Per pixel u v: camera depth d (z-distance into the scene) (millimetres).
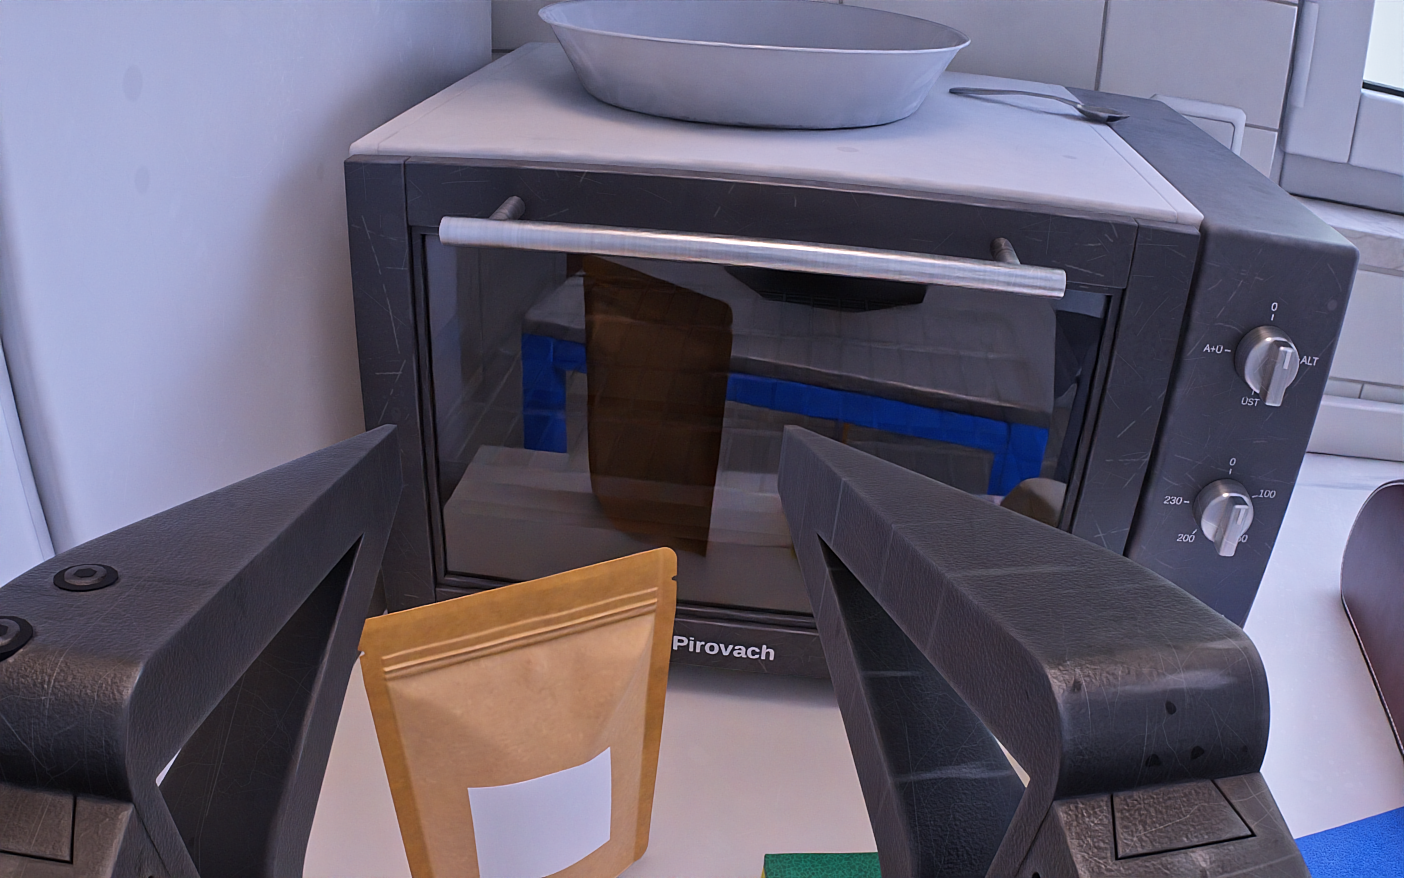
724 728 556
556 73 643
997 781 108
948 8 754
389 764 383
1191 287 443
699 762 533
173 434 409
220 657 85
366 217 479
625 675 402
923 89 539
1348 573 642
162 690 74
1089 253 436
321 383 553
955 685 91
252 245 461
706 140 493
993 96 648
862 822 496
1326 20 754
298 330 519
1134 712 72
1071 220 431
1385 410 808
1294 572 680
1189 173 505
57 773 68
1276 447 462
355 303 500
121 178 353
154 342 389
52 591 81
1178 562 498
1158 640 77
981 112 596
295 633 118
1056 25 745
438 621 365
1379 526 603
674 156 464
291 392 518
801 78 490
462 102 562
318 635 118
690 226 459
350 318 583
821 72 488
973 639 87
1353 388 829
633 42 496
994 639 83
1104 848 69
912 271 408
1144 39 737
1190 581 502
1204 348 448
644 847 474
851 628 122
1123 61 748
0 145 285
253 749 106
